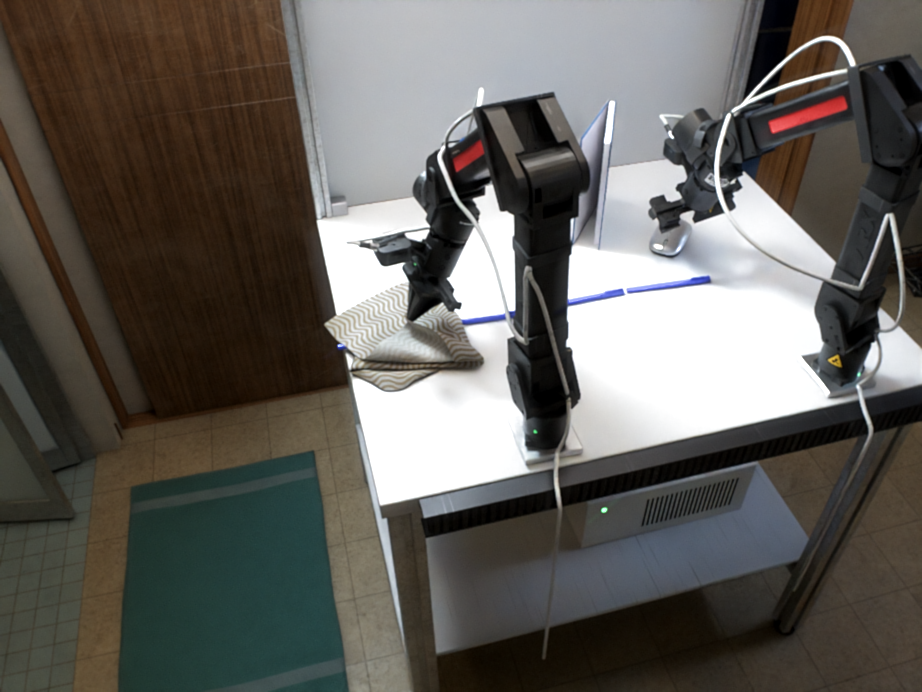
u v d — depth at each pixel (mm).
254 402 2210
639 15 1408
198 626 1709
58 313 1786
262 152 1735
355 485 1993
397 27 1313
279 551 1846
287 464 2032
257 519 1914
